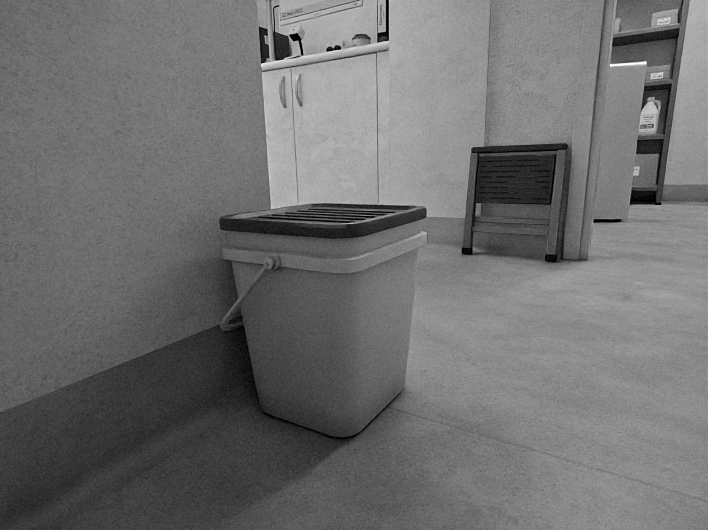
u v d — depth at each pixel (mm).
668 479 532
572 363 835
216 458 589
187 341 636
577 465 559
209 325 671
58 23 462
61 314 493
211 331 672
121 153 531
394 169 1997
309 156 2312
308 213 681
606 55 1506
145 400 589
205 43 615
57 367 495
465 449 594
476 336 973
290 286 582
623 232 2254
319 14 2151
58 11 461
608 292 1266
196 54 605
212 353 678
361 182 2185
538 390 741
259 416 684
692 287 1294
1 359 449
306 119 2274
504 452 586
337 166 2237
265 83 2359
